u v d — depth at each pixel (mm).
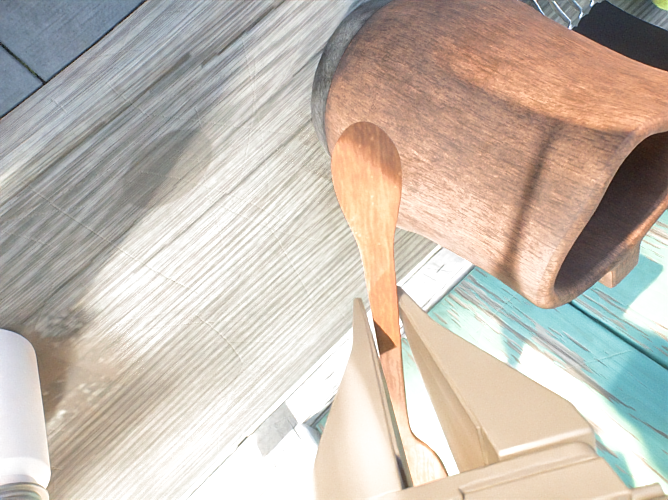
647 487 100
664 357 384
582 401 388
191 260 318
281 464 445
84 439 351
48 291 275
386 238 156
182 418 401
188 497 466
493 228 211
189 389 386
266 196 325
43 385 306
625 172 259
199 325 354
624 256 259
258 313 385
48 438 332
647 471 354
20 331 279
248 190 314
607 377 390
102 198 263
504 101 203
